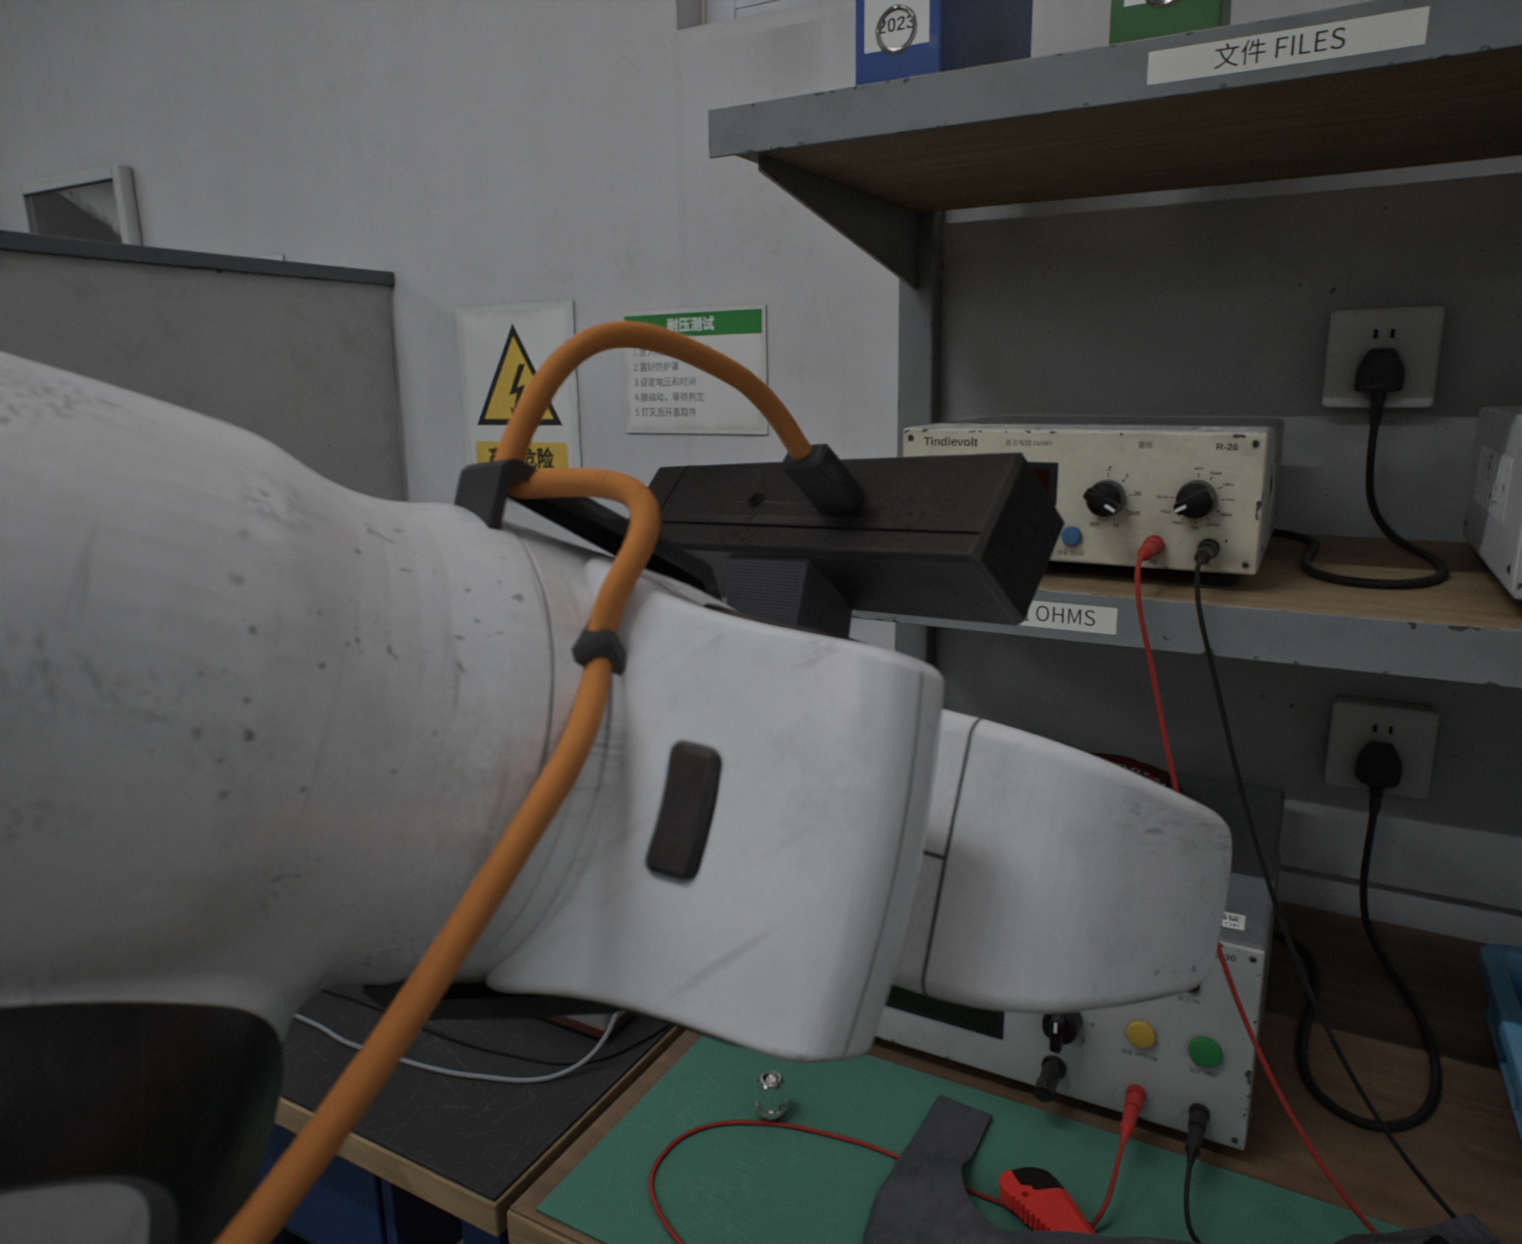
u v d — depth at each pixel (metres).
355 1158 0.764
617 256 1.339
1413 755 0.937
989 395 1.098
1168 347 1.002
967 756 0.192
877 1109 0.773
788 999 0.148
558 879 0.166
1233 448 0.679
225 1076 0.141
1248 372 0.973
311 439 1.444
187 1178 0.137
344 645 0.140
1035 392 1.074
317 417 1.449
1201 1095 0.716
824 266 1.203
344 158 1.539
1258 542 0.684
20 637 0.111
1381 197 0.895
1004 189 0.936
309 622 0.136
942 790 0.194
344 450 1.494
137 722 0.118
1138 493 0.714
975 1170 0.711
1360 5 0.548
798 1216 0.674
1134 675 1.082
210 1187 0.142
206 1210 0.144
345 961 0.158
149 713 0.119
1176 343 0.998
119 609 0.118
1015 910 0.182
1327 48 0.558
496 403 1.483
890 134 0.720
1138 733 1.092
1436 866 0.978
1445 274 0.884
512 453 0.184
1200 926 0.208
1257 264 0.951
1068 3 1.022
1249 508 0.681
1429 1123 0.753
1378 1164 0.714
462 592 0.160
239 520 0.133
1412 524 0.932
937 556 0.215
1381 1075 0.804
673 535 0.277
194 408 1.289
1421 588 0.703
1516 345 0.870
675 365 1.325
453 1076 0.819
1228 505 0.687
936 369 1.107
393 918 0.154
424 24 1.416
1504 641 0.573
